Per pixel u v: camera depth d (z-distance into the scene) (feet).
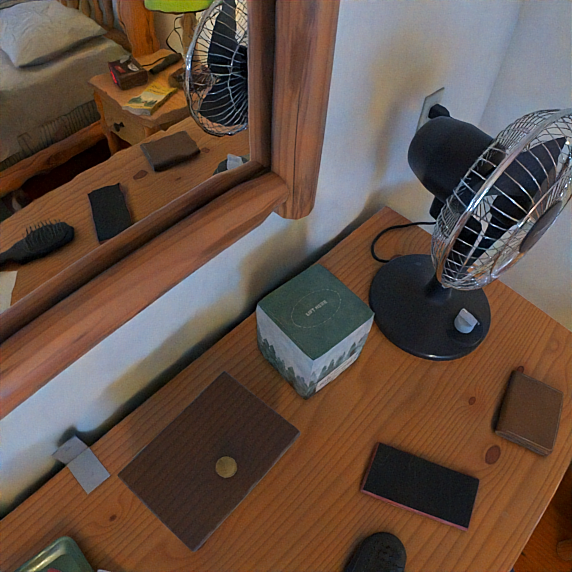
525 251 1.737
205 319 2.111
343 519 1.731
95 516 1.675
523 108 3.205
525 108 3.193
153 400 2.005
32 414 1.517
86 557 1.573
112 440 1.878
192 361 2.270
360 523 1.722
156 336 1.874
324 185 2.193
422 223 2.757
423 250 2.628
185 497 1.525
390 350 2.217
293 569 1.605
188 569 1.583
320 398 2.052
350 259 2.558
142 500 1.507
